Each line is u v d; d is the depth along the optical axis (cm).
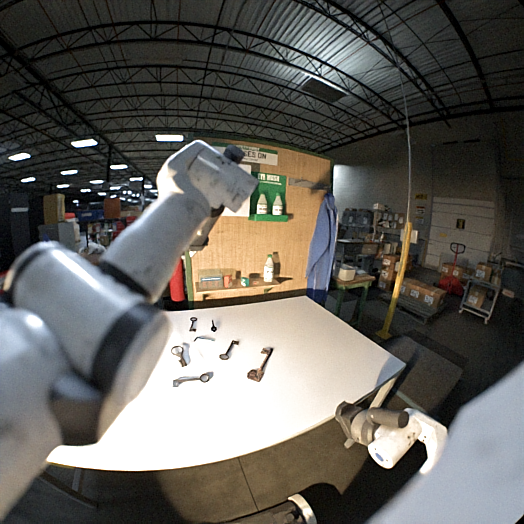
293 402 50.7
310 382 58.9
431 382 108.5
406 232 168.6
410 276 450.9
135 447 29.8
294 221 149.6
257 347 79.1
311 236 158.7
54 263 9.0
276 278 156.1
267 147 127.5
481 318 193.0
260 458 78.2
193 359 68.5
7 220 141.1
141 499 41.5
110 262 13.6
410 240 171.2
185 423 40.8
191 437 36.8
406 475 48.3
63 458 17.7
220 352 74.4
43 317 7.1
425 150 500.4
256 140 122.4
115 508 30.9
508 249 267.8
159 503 42.5
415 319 227.0
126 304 10.3
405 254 173.7
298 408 48.3
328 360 69.8
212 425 41.5
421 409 88.1
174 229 17.9
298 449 83.3
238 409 47.9
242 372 64.0
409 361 141.5
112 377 7.4
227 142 117.3
